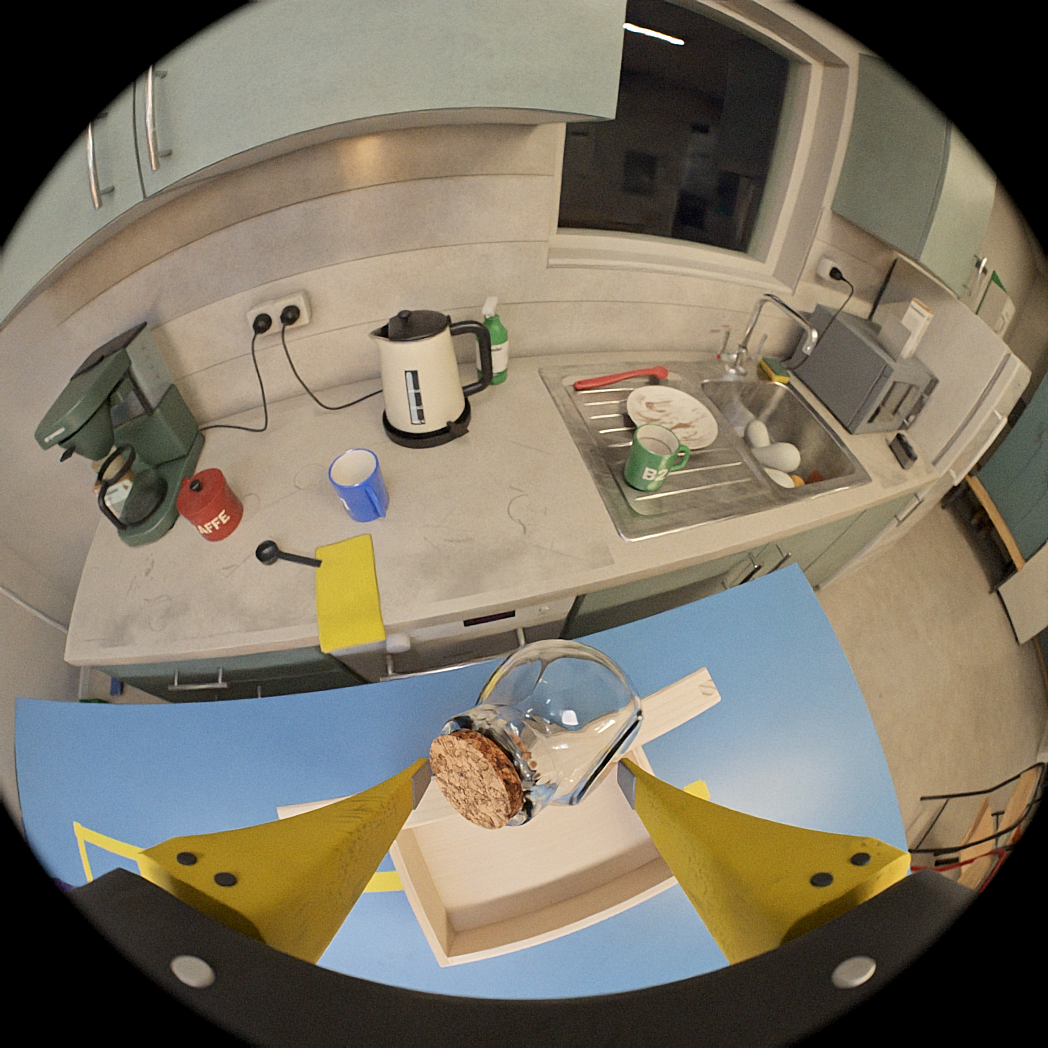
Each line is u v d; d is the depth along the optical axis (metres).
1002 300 0.675
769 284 0.847
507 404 0.803
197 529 0.542
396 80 0.205
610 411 0.813
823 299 0.891
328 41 0.133
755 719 0.472
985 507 1.536
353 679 0.758
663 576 0.695
